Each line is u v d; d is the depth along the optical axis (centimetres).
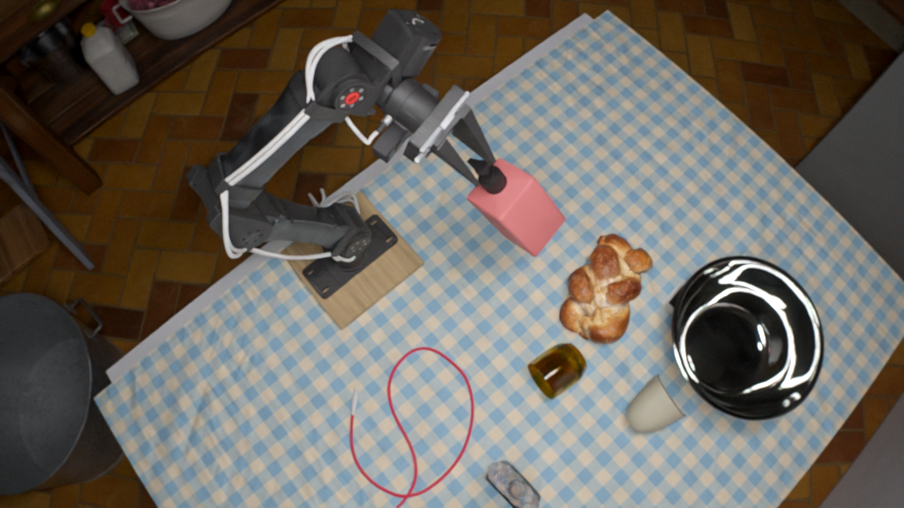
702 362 106.9
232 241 77.9
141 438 104.4
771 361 105.5
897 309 109.0
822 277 112.3
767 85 215.0
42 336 176.4
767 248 115.0
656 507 97.9
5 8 129.3
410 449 102.7
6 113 154.4
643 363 107.5
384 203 120.9
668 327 109.8
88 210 202.6
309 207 93.8
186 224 199.1
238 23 206.5
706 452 101.0
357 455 103.0
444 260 116.1
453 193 121.3
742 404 100.9
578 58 133.3
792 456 99.7
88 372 180.0
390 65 68.2
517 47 222.7
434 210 120.0
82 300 156.6
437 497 100.0
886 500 129.3
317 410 106.1
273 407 106.4
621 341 109.1
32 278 193.4
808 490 160.4
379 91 70.4
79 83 200.1
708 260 114.5
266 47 226.8
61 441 171.5
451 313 112.1
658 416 97.1
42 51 196.6
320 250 115.8
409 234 118.3
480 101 129.4
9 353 169.4
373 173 123.9
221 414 106.0
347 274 112.8
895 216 158.6
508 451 102.6
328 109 68.1
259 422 105.4
